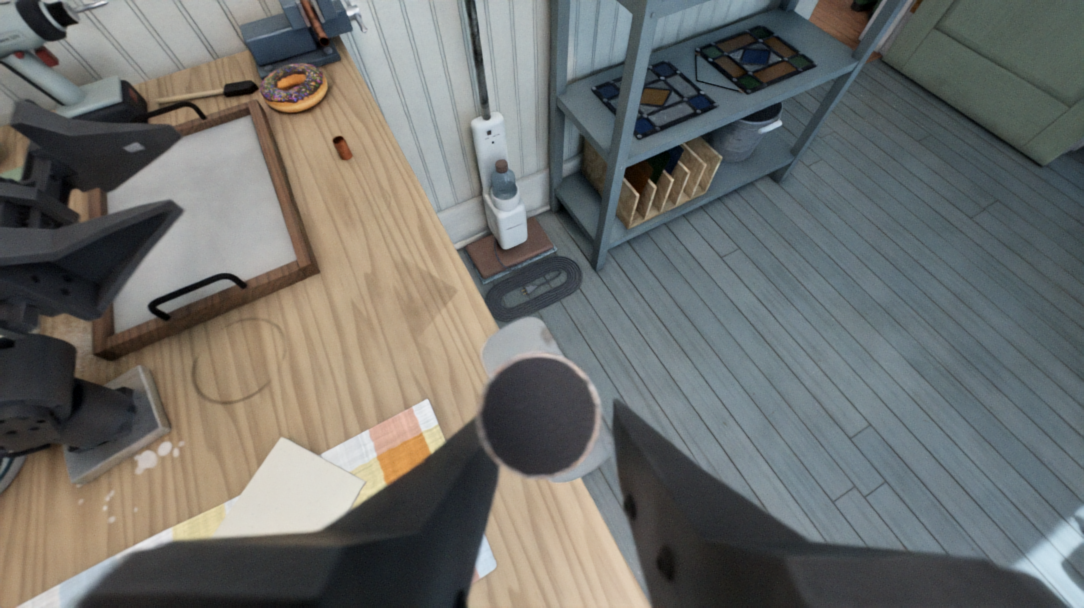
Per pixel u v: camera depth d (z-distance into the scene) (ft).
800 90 4.124
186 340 1.695
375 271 1.832
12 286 0.706
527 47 3.719
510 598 1.274
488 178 4.244
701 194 5.035
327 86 2.376
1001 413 4.243
